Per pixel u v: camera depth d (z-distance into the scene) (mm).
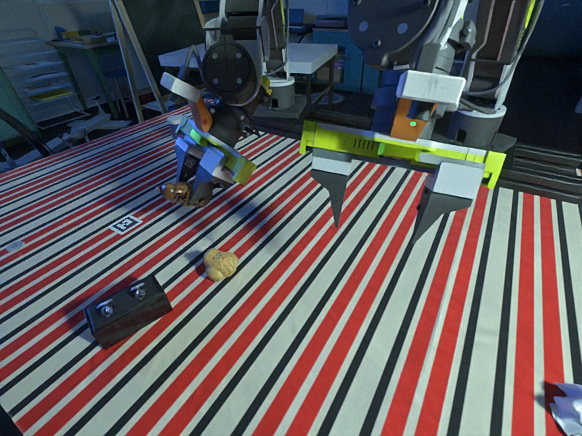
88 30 3454
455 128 627
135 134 872
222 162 400
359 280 424
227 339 357
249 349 347
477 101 608
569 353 334
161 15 1997
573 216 526
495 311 379
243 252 474
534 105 3427
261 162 715
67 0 3251
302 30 3883
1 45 2949
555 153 629
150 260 464
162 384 318
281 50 720
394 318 374
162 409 299
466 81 566
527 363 327
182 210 567
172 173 682
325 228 516
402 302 393
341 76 4037
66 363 339
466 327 362
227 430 284
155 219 547
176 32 2095
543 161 644
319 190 611
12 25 2969
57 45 3116
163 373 327
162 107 2103
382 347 345
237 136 434
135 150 785
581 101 3152
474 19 3255
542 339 348
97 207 582
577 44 5182
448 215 536
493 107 587
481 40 485
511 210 544
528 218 524
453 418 287
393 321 371
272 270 442
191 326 372
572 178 552
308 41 4368
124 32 1969
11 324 380
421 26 184
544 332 355
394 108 257
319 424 286
